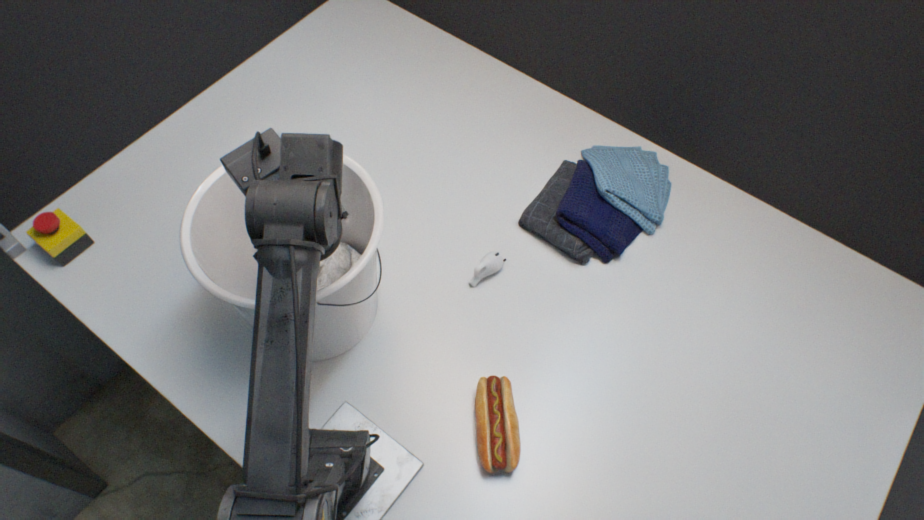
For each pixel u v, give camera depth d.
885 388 1.020
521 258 1.133
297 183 0.546
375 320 1.067
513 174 1.230
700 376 1.025
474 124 1.294
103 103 1.155
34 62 1.013
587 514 0.915
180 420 1.846
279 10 1.378
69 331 1.663
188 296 1.084
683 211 1.192
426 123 1.294
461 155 1.252
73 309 1.068
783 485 0.940
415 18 1.457
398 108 1.314
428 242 1.148
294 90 1.335
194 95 1.317
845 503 0.929
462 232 1.160
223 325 1.058
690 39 1.062
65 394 1.779
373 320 1.058
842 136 1.013
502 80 1.360
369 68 1.372
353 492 0.904
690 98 1.145
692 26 1.043
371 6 1.476
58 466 1.528
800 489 0.938
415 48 1.406
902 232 1.067
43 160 1.121
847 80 0.946
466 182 1.218
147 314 1.066
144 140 1.259
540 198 1.165
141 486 1.751
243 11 1.299
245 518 0.509
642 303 1.091
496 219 1.176
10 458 1.378
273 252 0.529
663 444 0.968
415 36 1.426
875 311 1.090
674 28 1.066
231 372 1.016
